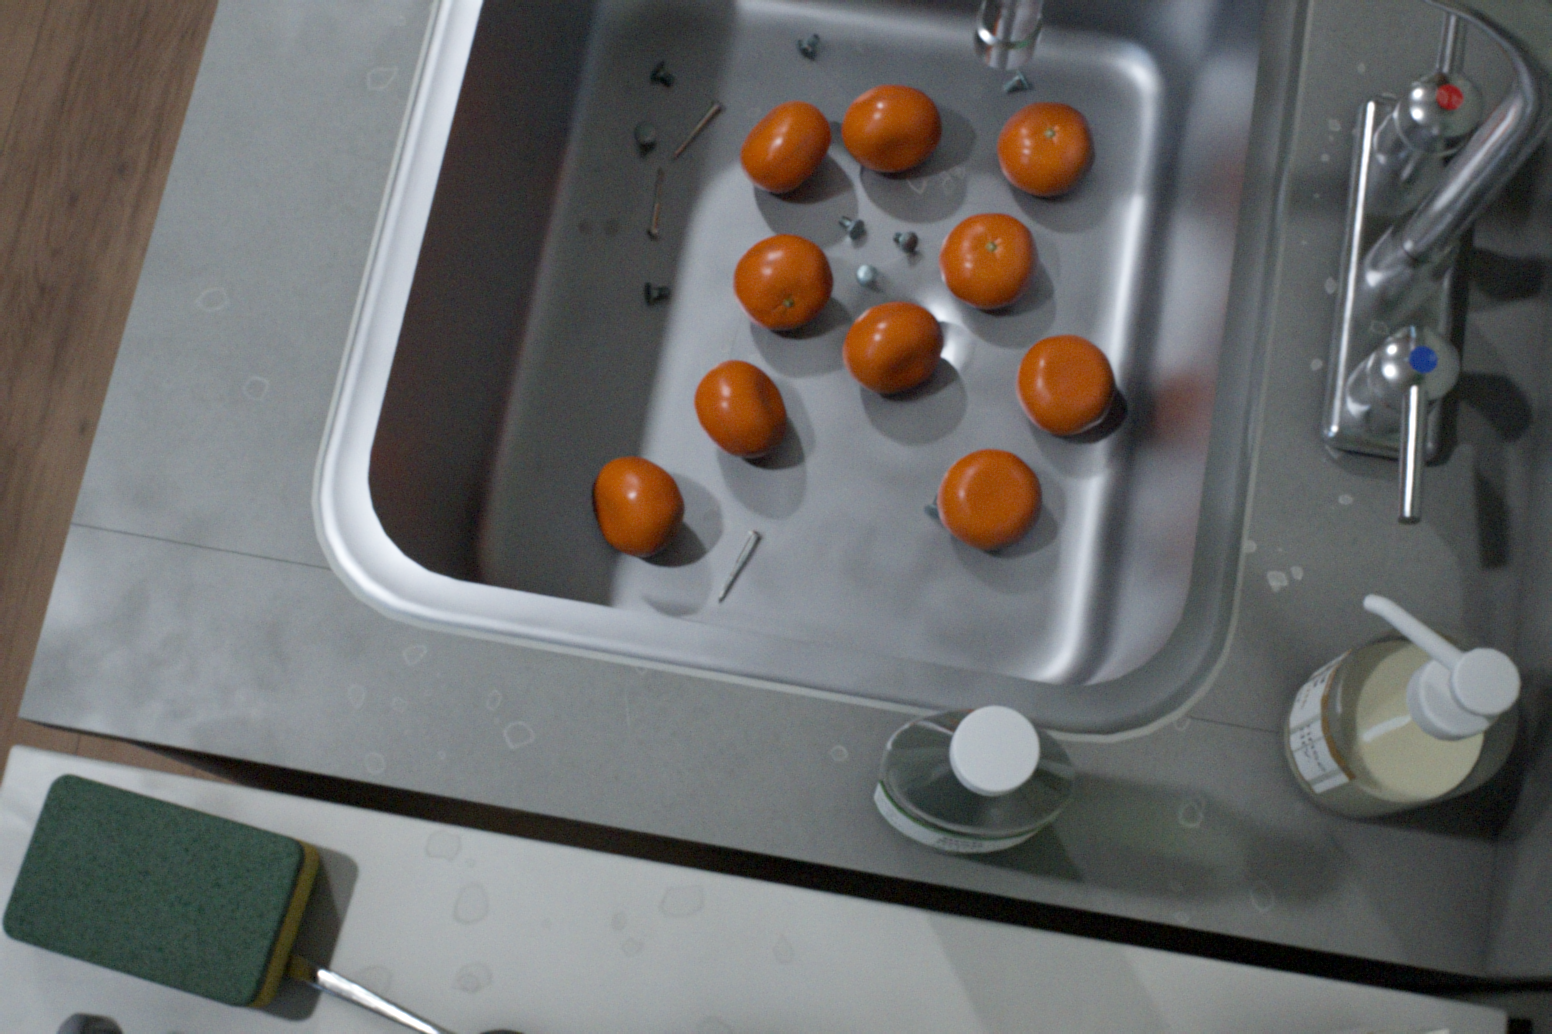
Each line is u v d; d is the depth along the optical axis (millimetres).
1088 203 1086
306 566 848
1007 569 1035
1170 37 1075
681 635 839
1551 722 777
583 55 1095
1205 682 834
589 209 1085
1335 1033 780
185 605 844
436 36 907
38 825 791
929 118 1052
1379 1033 734
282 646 840
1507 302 878
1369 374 825
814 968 807
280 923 780
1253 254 881
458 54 906
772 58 1108
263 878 783
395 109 901
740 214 1085
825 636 1026
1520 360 871
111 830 790
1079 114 1066
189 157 896
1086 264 1077
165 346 873
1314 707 768
